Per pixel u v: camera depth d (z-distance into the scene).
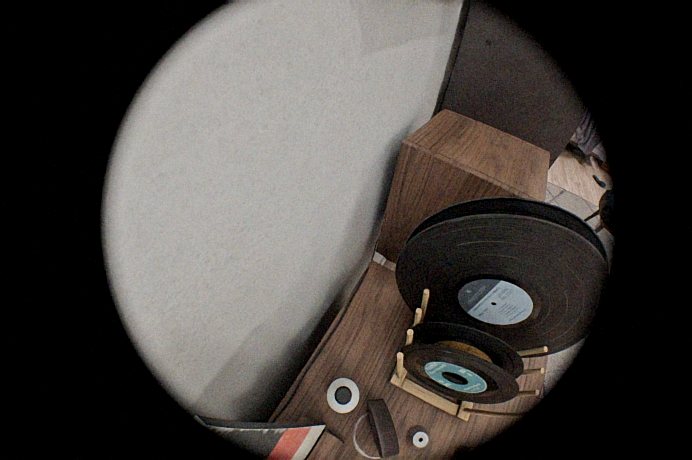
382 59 0.264
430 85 0.538
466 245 0.269
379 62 0.261
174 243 0.130
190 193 0.127
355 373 0.365
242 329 0.245
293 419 0.313
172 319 0.148
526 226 0.219
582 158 2.460
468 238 0.262
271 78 0.142
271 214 0.208
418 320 0.309
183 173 0.118
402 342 0.403
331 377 0.358
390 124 0.398
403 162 0.412
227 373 0.251
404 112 0.442
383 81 0.295
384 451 0.242
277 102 0.156
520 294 0.268
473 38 0.508
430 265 0.317
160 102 0.090
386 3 0.211
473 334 0.269
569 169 2.222
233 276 0.195
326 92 0.201
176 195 0.119
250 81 0.129
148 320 0.128
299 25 0.138
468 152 0.384
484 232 0.247
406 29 0.282
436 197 0.415
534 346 0.306
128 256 0.104
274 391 0.470
